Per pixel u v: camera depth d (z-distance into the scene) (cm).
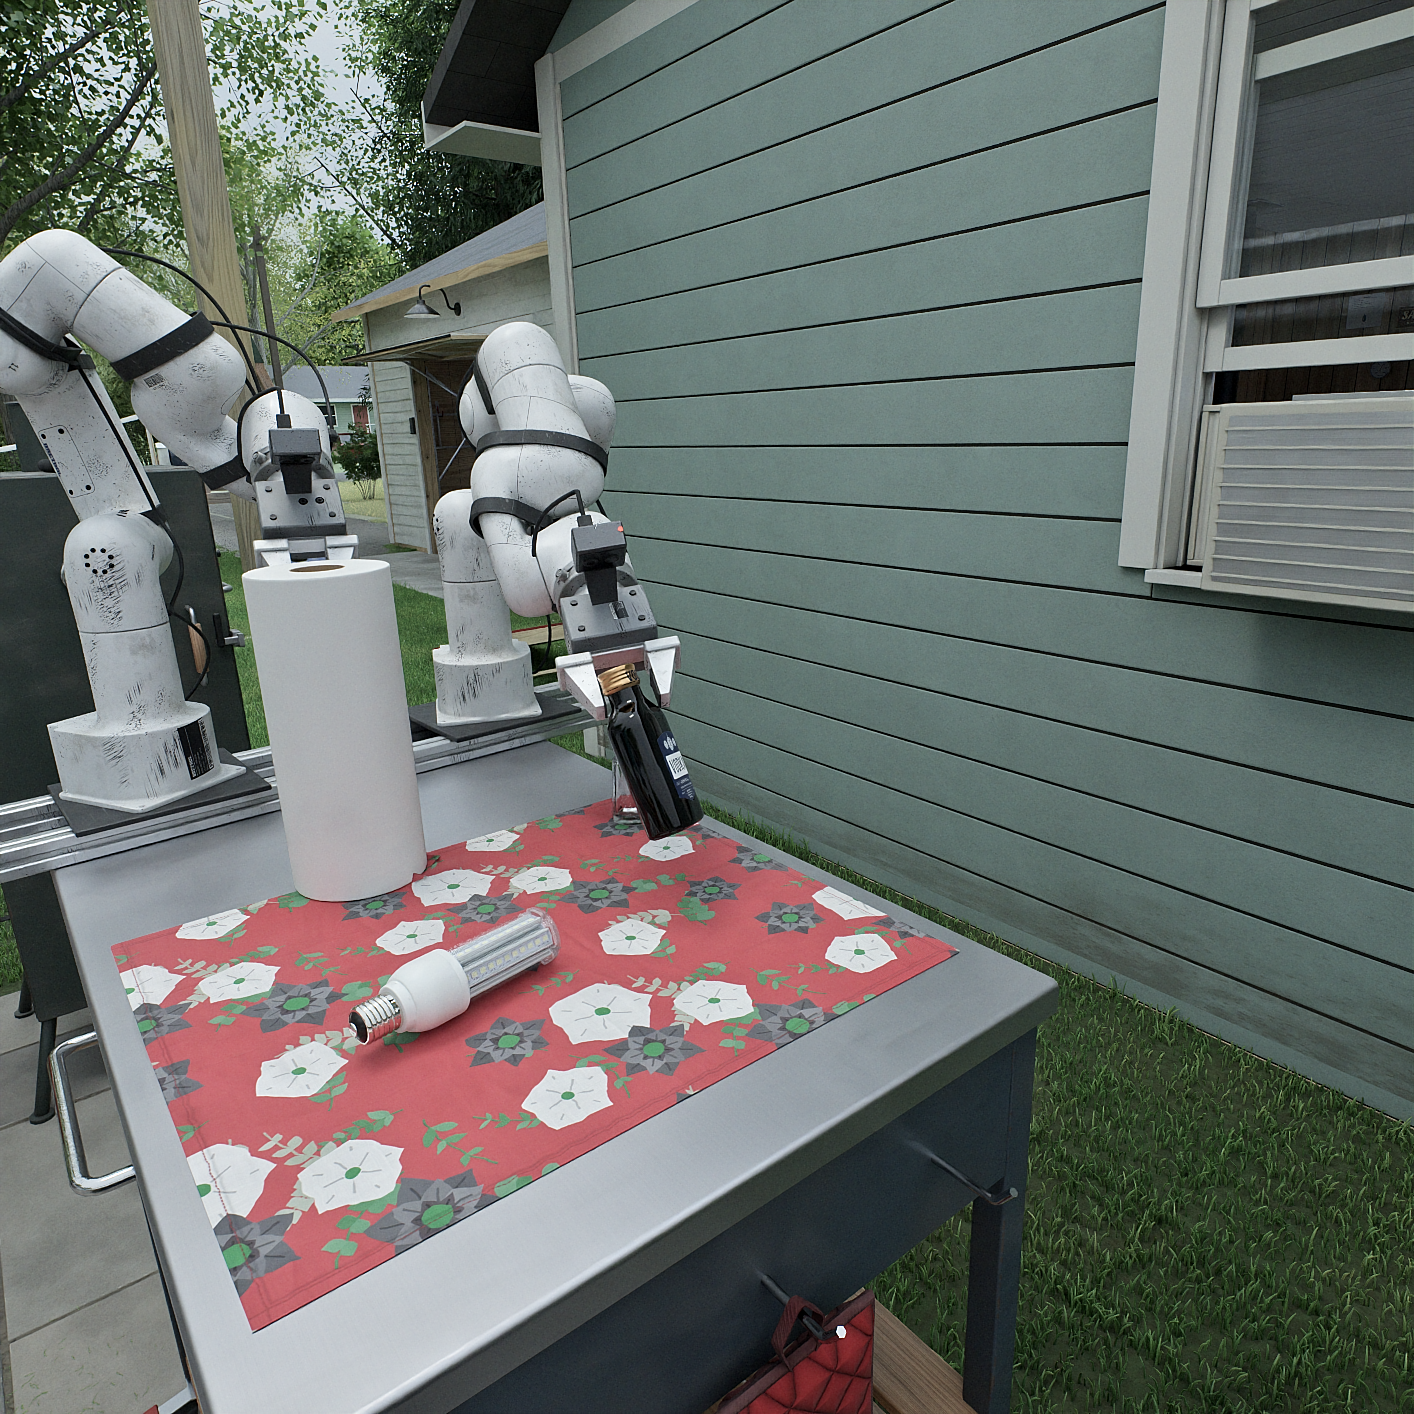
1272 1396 129.8
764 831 312.3
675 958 72.9
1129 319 190.1
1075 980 227.7
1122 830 213.7
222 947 76.7
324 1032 65.3
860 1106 57.1
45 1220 167.6
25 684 176.9
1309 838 182.8
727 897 82.1
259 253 1584.9
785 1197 55.7
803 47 240.3
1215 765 194.3
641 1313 50.1
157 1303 150.6
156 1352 142.4
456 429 1186.7
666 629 339.2
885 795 269.9
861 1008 66.1
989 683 234.2
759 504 287.4
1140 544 195.7
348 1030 65.4
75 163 1479.1
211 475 97.7
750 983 69.3
